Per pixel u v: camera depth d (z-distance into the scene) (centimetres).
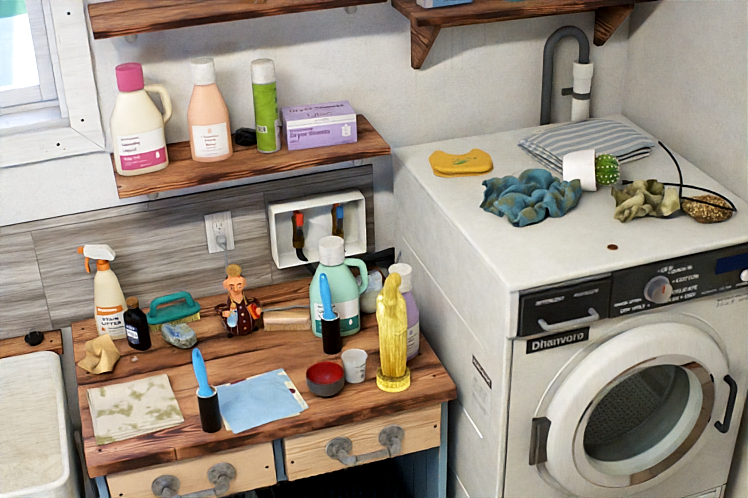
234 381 237.9
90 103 235.7
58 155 239.3
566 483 227.2
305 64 250.2
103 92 237.5
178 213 257.8
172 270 265.1
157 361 245.9
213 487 227.0
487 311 214.6
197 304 262.2
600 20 266.1
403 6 242.0
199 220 260.6
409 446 239.4
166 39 236.2
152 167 233.0
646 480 234.8
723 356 224.5
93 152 243.9
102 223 252.5
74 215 249.0
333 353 246.2
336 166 266.6
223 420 225.0
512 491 230.0
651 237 215.3
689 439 233.5
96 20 213.6
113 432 221.1
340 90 256.5
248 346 250.5
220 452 222.7
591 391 214.6
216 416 219.9
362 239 273.1
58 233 250.0
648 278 209.4
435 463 251.0
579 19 267.7
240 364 243.9
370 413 229.0
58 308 259.9
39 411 260.2
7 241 246.5
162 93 229.3
